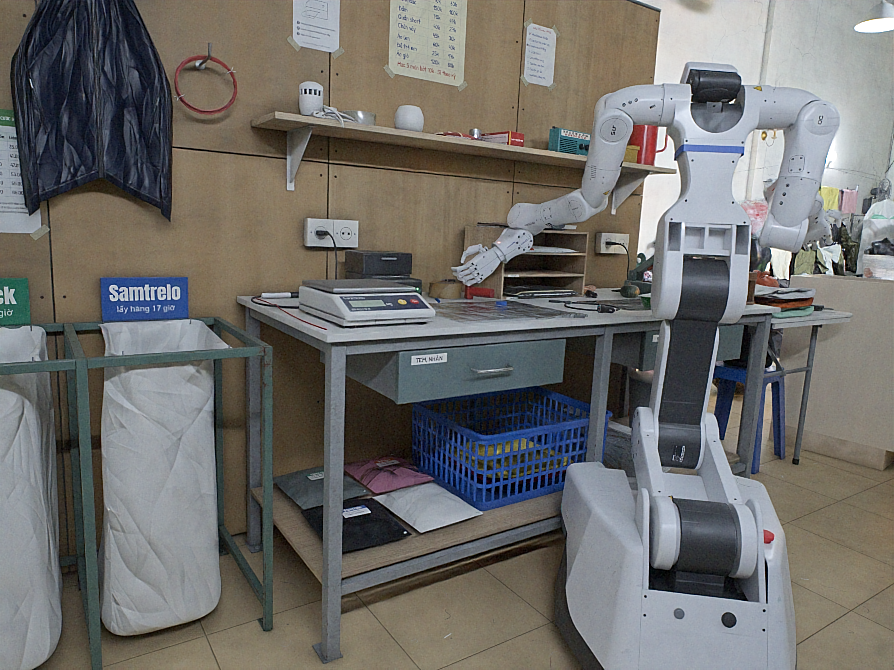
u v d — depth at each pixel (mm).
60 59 1541
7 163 1548
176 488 1453
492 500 1894
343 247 2081
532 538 2148
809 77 7887
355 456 2238
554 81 2461
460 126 2256
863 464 3021
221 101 1798
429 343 1513
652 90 1516
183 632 1580
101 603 1505
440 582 1856
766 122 1499
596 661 1391
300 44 1895
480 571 1926
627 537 1395
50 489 1497
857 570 2041
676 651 1307
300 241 1996
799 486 2721
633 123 1566
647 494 1407
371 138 1988
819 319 2655
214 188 1826
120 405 1356
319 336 1368
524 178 2457
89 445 1297
